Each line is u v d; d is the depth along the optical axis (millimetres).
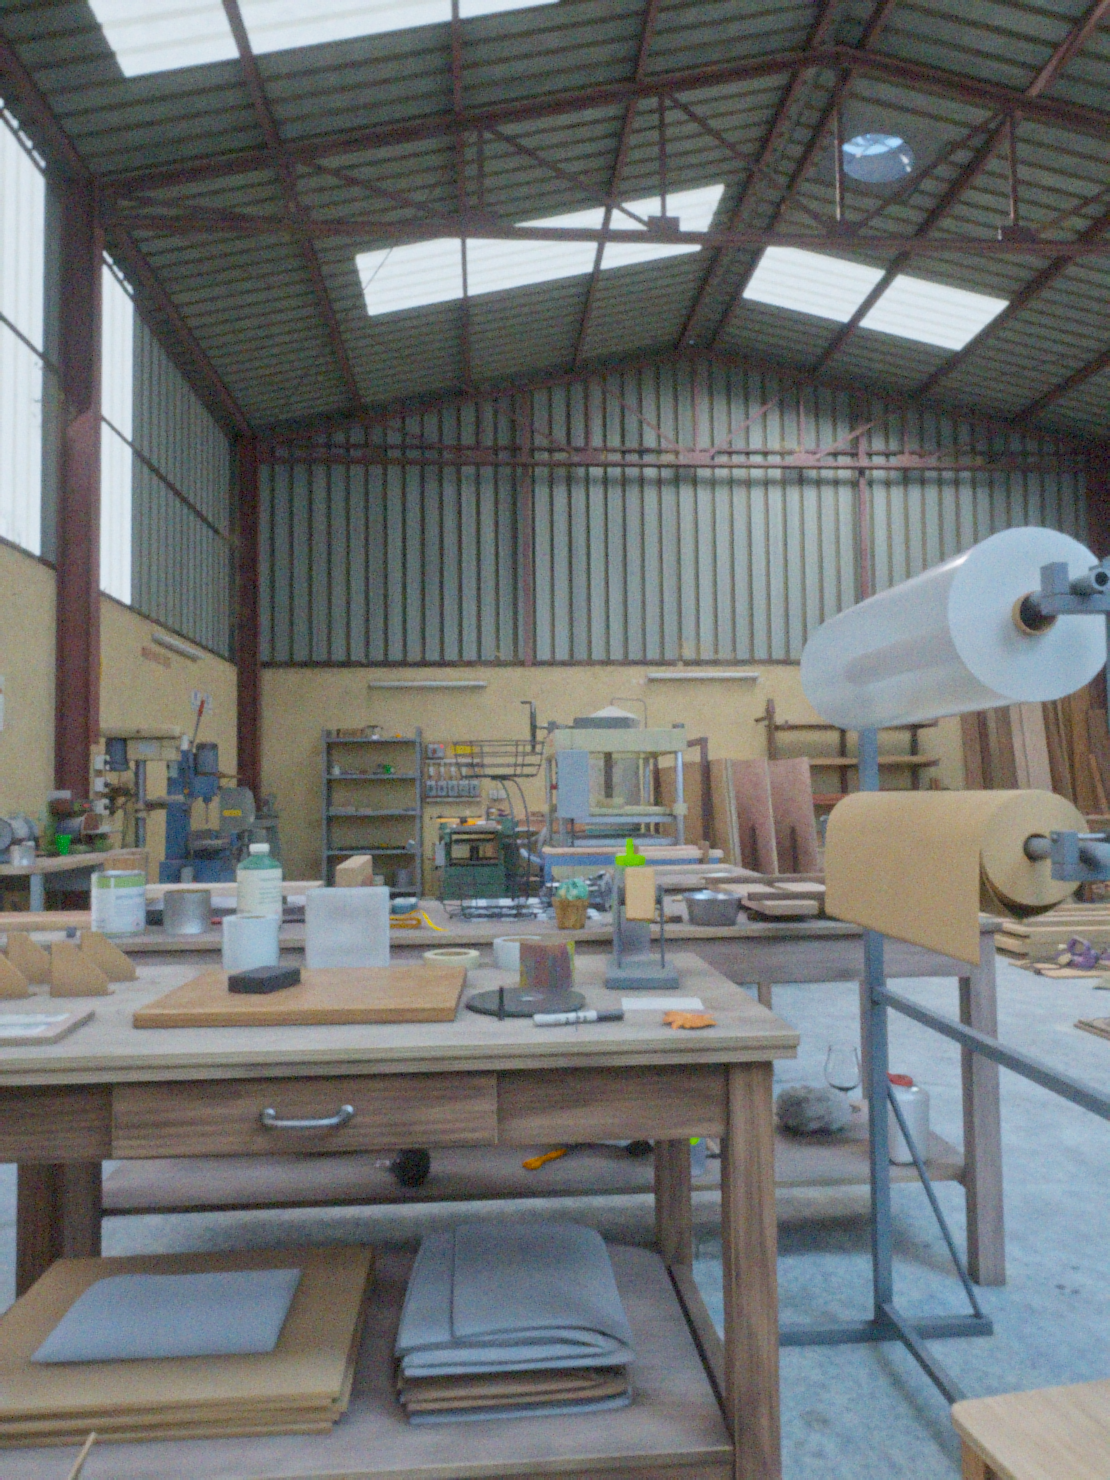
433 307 9289
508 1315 1493
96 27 5414
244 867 2202
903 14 6586
